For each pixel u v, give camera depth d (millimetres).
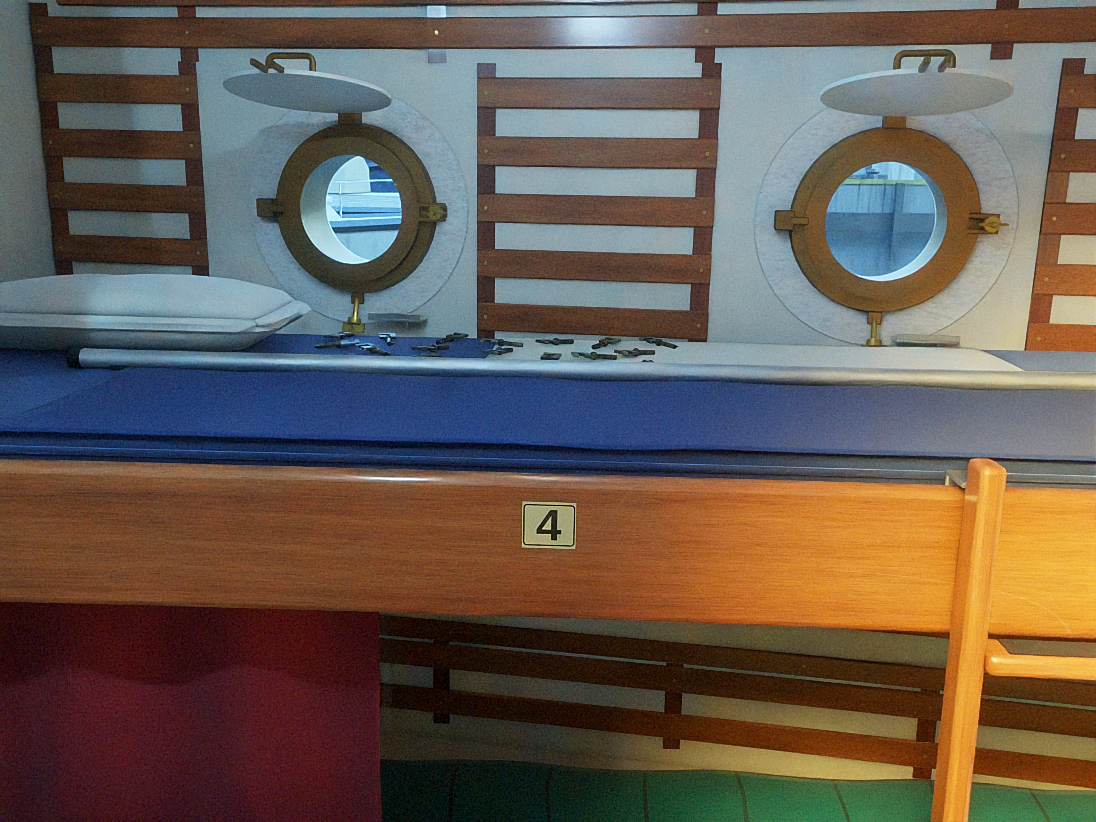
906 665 1869
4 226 1833
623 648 1957
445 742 2060
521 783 1740
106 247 1969
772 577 968
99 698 1119
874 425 1115
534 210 1810
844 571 963
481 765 1789
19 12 1871
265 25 1824
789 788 1740
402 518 970
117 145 1921
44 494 980
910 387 1298
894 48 1661
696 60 1712
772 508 953
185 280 1494
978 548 904
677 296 1806
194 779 1150
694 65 1719
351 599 991
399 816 1675
